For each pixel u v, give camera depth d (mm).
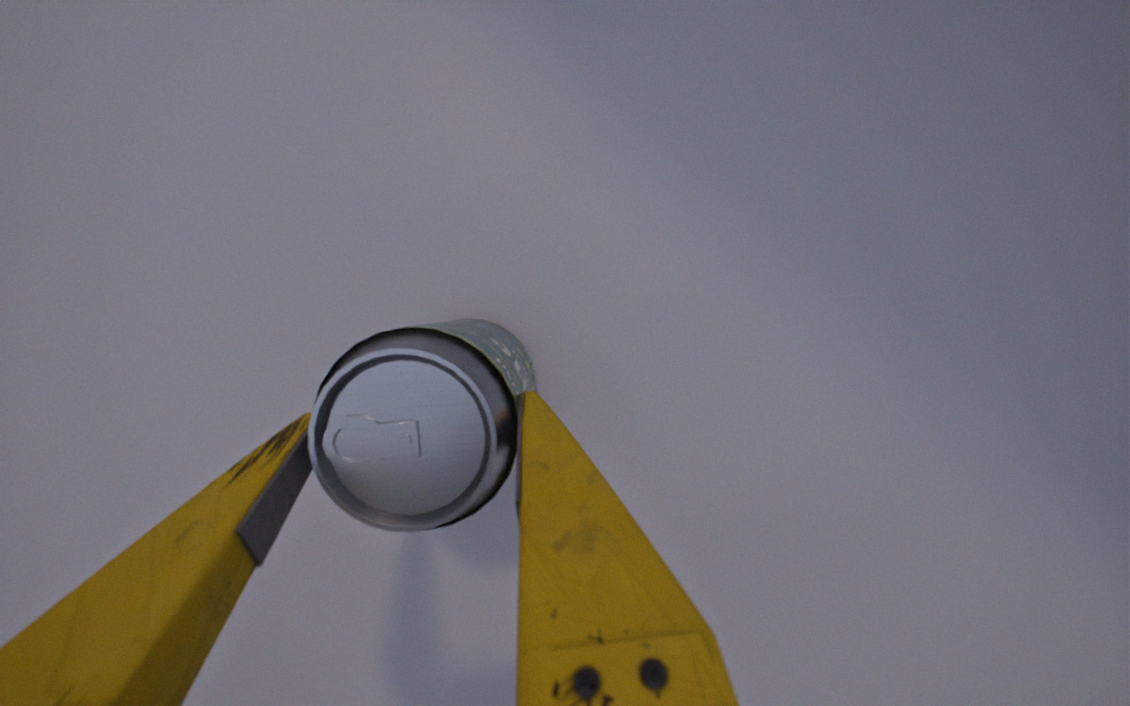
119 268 241
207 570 101
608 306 246
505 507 253
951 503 256
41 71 233
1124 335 250
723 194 242
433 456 136
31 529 251
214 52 233
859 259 245
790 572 258
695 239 243
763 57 237
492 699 262
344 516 253
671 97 238
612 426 251
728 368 249
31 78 233
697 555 257
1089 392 252
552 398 249
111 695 79
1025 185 243
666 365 248
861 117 240
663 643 80
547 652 80
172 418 247
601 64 236
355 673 260
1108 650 264
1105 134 242
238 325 244
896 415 252
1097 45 238
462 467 137
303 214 240
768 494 255
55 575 253
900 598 260
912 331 249
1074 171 243
